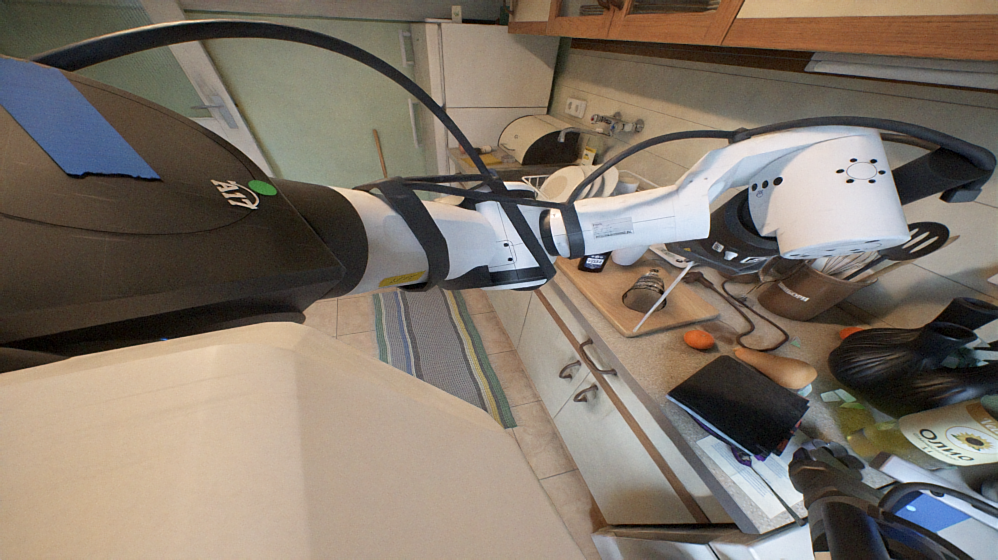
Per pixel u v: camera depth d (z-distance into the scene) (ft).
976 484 1.603
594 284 2.586
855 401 1.893
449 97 5.069
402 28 5.560
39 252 0.232
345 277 0.580
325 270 0.396
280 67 5.577
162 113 0.375
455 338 5.421
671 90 3.427
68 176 0.273
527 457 3.962
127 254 0.267
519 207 0.990
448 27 4.362
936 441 1.359
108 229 0.269
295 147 6.670
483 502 0.179
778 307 2.427
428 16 5.517
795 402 1.662
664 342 2.205
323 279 0.397
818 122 0.741
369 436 0.165
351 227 0.558
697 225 0.876
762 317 2.426
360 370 0.212
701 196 0.848
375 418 0.177
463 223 0.853
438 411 0.218
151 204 0.304
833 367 1.912
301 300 0.428
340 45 0.534
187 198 0.332
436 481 0.170
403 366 4.935
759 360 1.982
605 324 2.322
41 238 0.237
